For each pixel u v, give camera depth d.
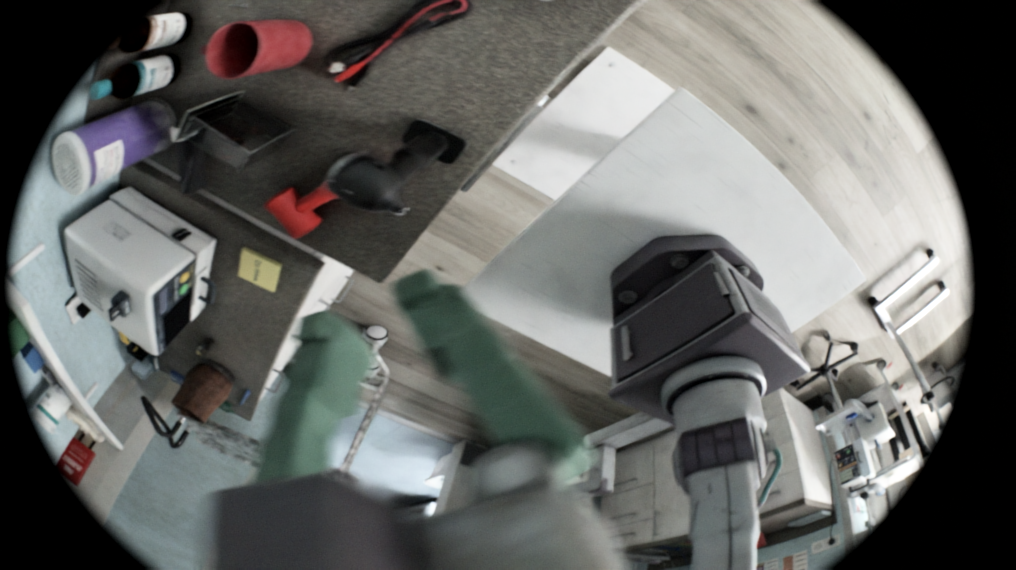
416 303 0.140
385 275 0.607
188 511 1.421
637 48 1.002
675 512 1.765
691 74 1.024
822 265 0.522
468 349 0.117
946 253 1.128
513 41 0.355
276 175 0.510
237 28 0.299
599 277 0.616
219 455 1.780
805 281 0.549
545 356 2.001
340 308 1.996
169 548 1.177
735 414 0.338
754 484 0.256
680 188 0.495
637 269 0.543
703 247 0.505
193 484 1.559
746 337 0.379
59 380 0.450
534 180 1.381
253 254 0.621
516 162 1.341
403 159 0.359
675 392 0.415
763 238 0.517
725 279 0.433
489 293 0.670
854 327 1.561
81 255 0.447
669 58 1.003
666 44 0.970
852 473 1.040
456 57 0.376
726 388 0.374
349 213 0.539
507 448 0.083
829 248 0.499
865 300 1.442
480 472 0.080
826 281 0.539
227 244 0.627
